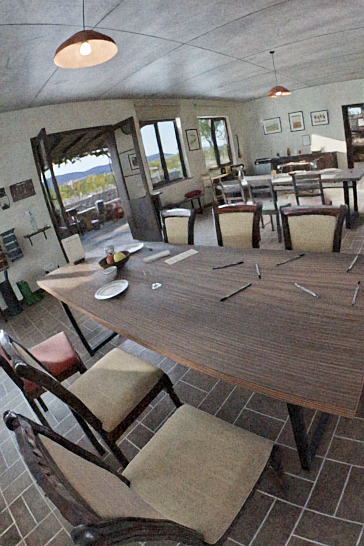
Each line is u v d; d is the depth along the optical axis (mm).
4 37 1044
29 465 257
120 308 1119
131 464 649
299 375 672
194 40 2633
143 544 591
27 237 2817
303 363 711
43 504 622
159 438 758
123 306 1134
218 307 1046
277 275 1231
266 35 2886
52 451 355
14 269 2767
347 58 4271
